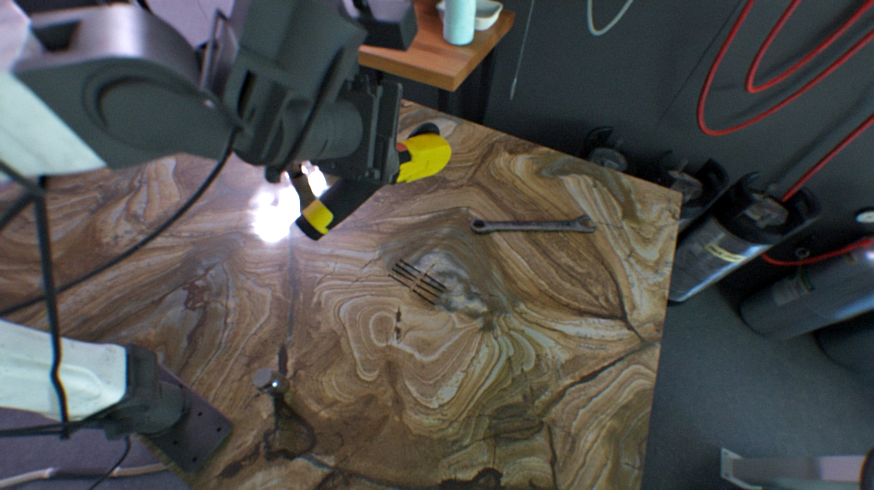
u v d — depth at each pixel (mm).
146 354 397
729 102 1033
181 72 168
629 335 547
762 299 1348
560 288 597
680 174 1130
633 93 1141
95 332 538
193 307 566
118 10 179
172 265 614
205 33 2603
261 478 428
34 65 142
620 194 738
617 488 427
